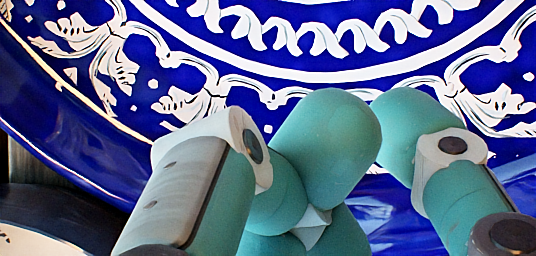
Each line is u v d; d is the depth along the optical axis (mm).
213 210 152
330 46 375
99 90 405
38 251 471
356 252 206
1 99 390
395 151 214
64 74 404
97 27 390
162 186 156
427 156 205
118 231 420
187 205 149
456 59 368
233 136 170
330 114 189
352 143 189
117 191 400
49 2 388
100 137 409
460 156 205
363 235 210
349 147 189
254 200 179
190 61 390
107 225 418
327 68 380
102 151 407
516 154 384
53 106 404
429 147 207
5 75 394
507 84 370
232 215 155
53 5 388
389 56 373
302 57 380
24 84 399
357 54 375
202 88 396
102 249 399
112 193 400
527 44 360
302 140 191
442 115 214
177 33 384
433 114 213
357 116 190
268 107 394
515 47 361
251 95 393
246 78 389
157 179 160
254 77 388
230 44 383
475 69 369
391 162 216
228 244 150
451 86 374
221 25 379
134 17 384
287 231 198
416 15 361
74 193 436
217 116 174
